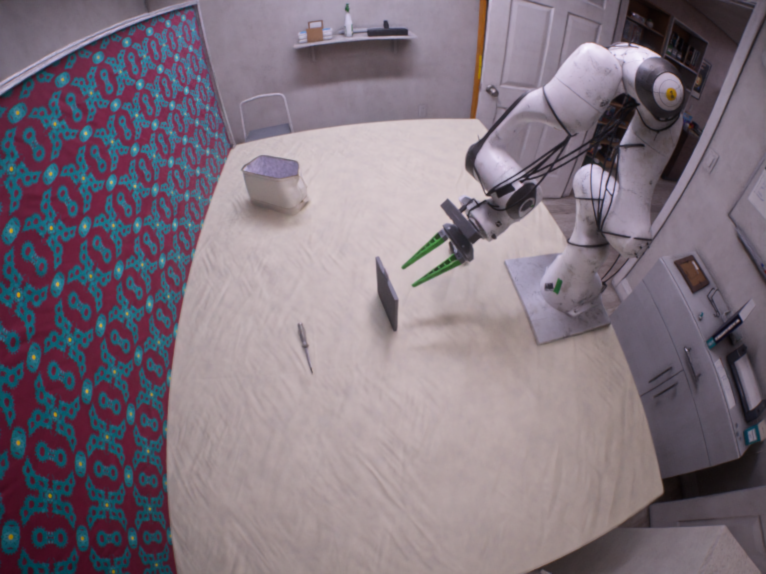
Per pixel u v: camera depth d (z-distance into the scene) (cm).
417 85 228.0
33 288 29.1
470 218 71.1
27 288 27.6
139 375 58.8
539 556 44.7
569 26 119.5
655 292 108.2
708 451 63.0
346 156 129.0
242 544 48.6
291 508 55.3
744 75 44.4
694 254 104.7
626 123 232.5
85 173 43.2
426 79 223.9
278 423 67.4
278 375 74.6
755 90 42.2
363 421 68.0
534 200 60.3
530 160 206.7
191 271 94.8
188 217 96.0
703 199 95.7
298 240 100.8
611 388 67.6
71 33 63.8
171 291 81.4
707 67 161.9
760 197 57.2
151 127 68.9
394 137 137.9
